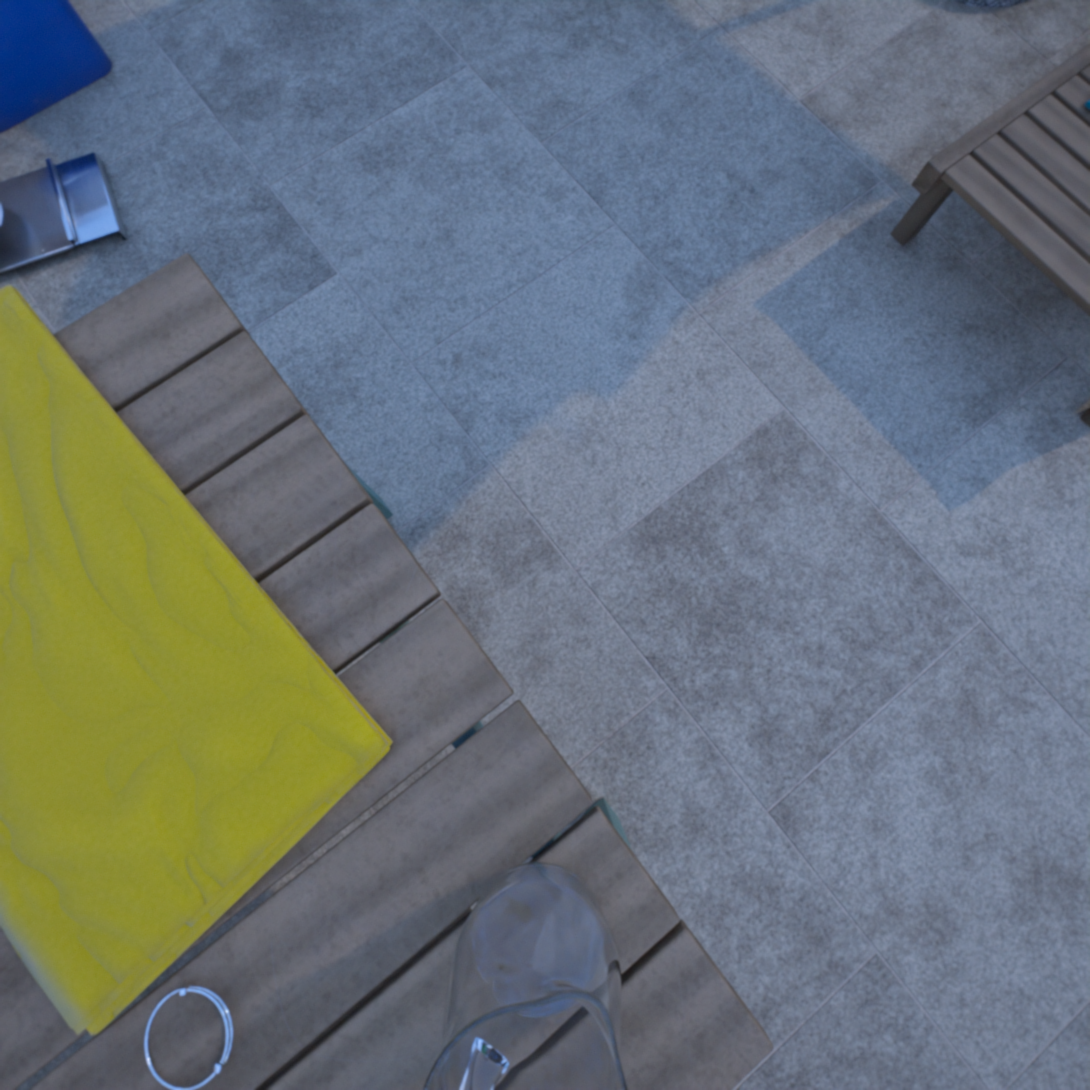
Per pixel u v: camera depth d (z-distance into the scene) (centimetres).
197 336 59.9
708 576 129.6
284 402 58.4
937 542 131.5
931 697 124.3
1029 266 146.5
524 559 130.3
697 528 131.9
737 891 116.3
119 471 55.1
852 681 125.0
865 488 134.1
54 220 144.2
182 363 59.5
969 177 116.5
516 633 126.8
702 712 123.5
